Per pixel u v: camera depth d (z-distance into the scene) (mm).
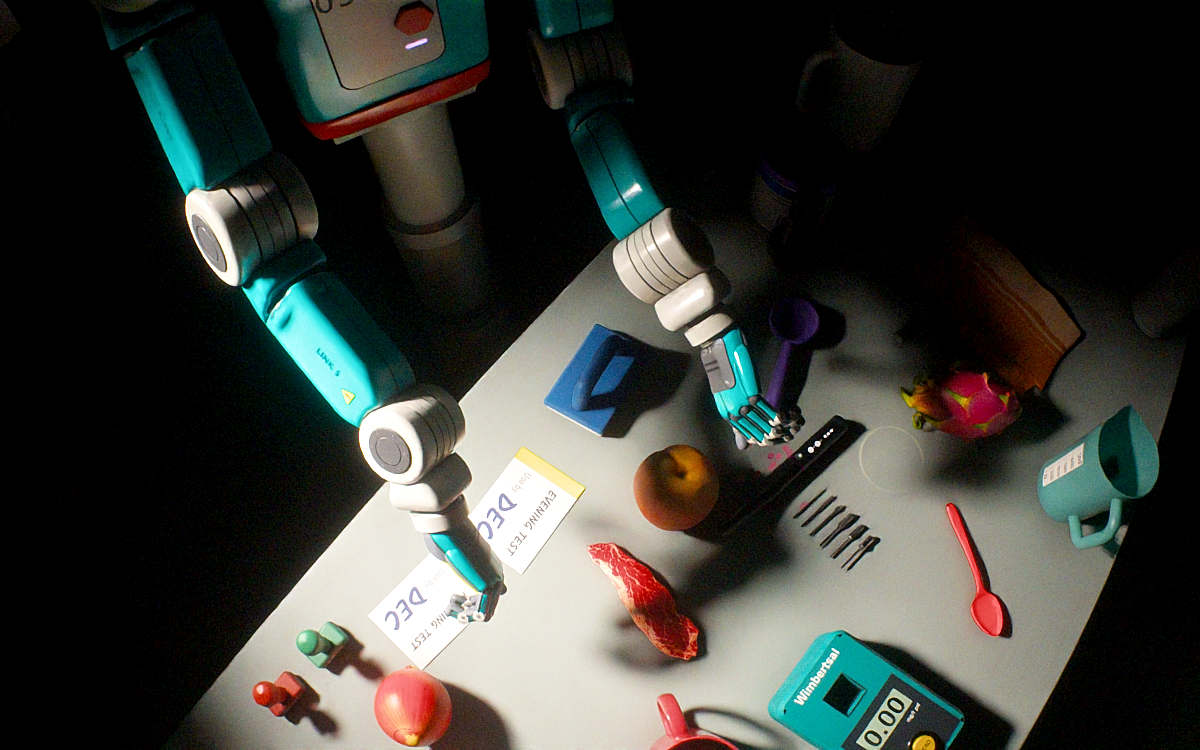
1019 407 701
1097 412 752
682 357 776
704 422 748
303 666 645
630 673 651
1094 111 1972
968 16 2110
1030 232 851
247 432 1661
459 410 529
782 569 689
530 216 1898
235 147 447
